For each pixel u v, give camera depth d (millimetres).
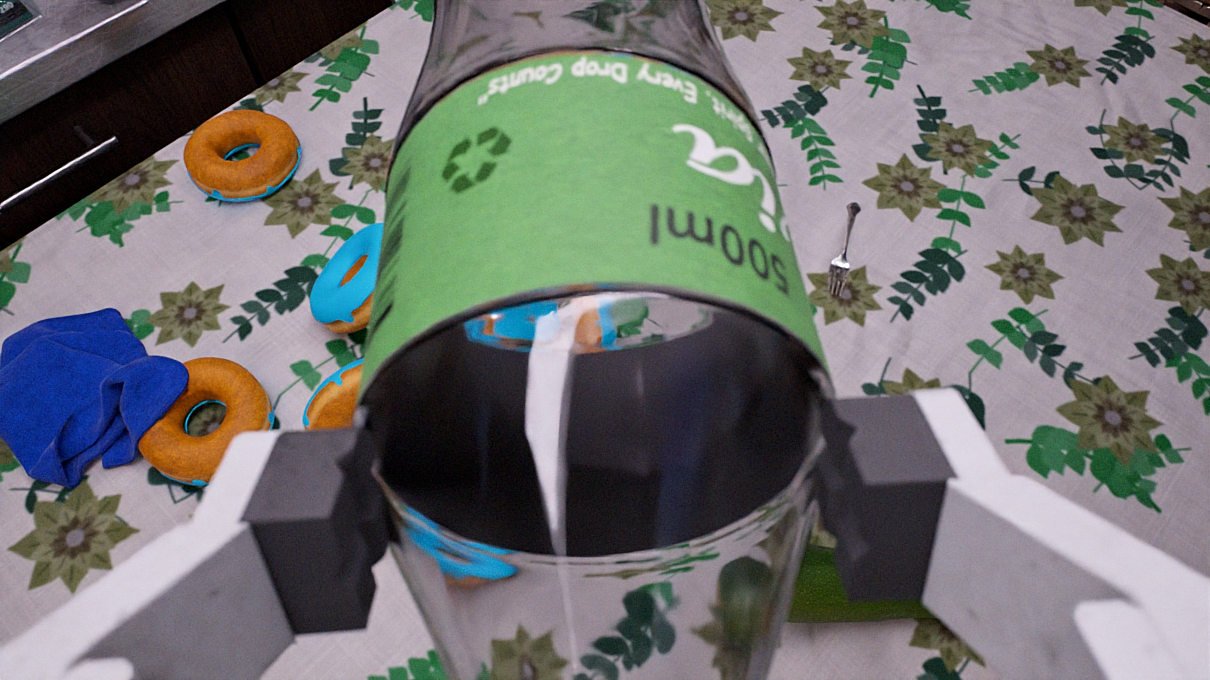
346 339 690
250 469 93
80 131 820
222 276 721
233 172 733
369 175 779
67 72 758
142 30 785
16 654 72
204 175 733
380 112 819
